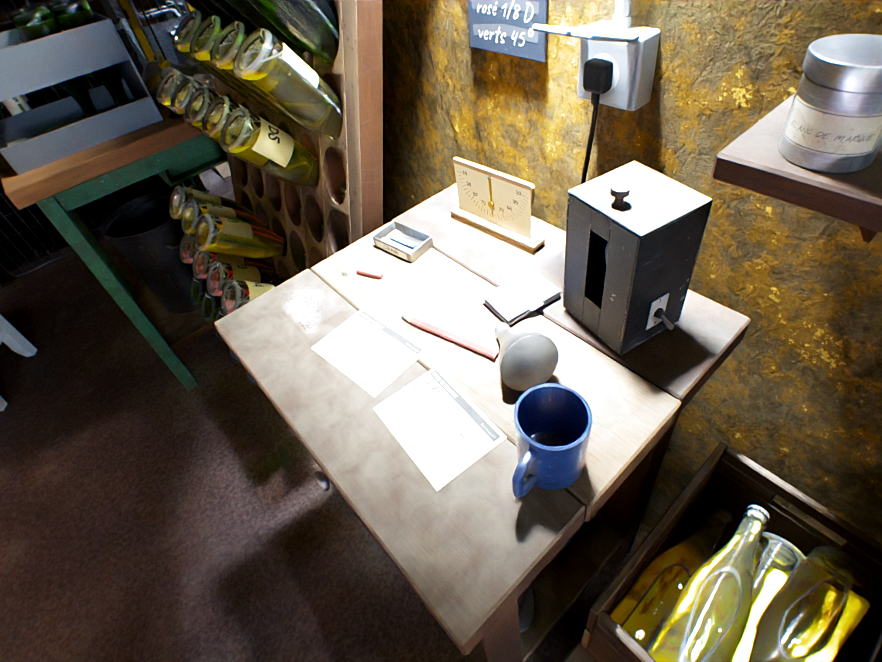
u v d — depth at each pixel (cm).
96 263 144.4
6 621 132.9
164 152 143.9
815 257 61.7
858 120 35.8
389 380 67.5
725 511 82.7
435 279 82.0
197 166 158.8
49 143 128.3
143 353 204.2
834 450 74.5
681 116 65.2
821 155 38.4
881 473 70.4
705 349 64.9
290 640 121.8
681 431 100.4
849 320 62.5
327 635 121.7
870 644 67.2
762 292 70.0
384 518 53.8
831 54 35.5
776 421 80.3
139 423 177.5
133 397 187.1
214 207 124.3
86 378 197.7
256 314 81.1
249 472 157.6
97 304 232.9
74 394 192.1
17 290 250.3
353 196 94.2
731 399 85.4
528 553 49.4
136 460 166.2
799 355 70.7
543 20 72.1
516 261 82.7
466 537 51.3
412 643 118.3
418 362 70.1
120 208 173.7
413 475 57.1
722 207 67.7
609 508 108.2
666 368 63.5
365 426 62.7
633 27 62.6
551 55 75.6
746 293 72.1
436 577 48.8
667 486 115.1
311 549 137.5
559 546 52.2
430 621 121.2
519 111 87.2
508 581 47.8
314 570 133.3
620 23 61.8
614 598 68.3
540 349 60.1
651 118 68.7
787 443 80.9
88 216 265.0
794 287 66.0
